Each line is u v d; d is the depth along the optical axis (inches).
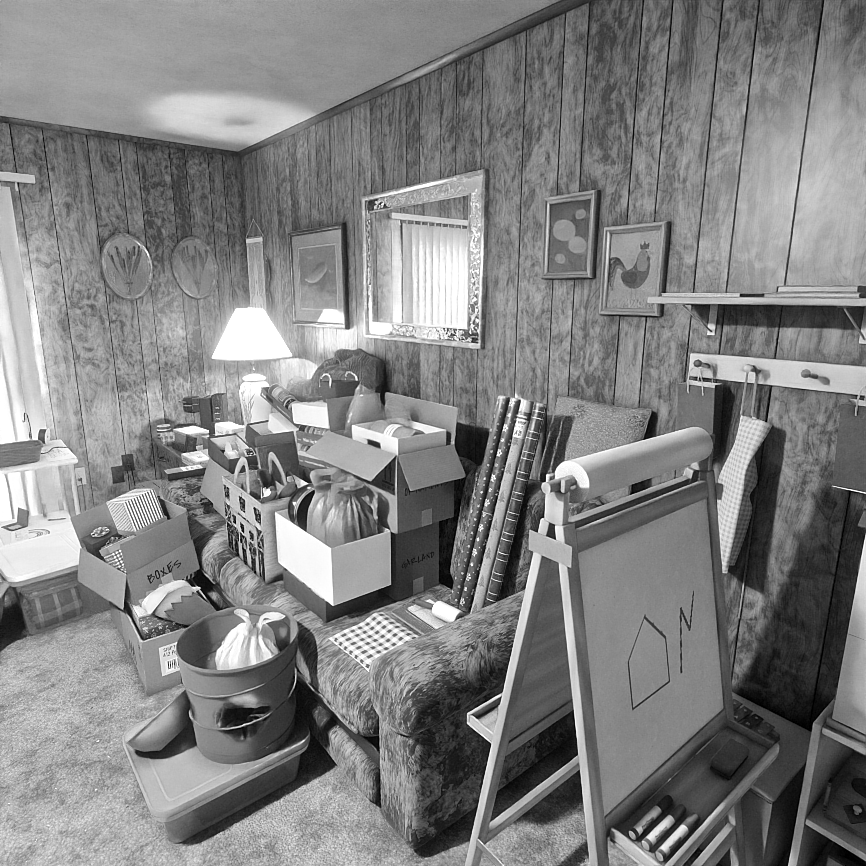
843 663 50.74
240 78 103.99
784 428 63.66
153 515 99.58
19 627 107.29
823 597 63.08
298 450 103.43
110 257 144.32
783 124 59.63
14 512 138.33
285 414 115.32
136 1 76.56
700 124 65.87
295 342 150.38
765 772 59.52
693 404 68.24
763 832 58.35
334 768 75.65
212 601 106.70
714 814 45.34
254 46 90.46
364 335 125.06
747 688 71.05
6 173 125.84
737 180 63.74
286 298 150.74
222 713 73.15
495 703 58.21
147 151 145.65
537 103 82.41
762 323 63.86
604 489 43.18
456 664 61.09
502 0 76.08
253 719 70.40
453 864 62.95
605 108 74.53
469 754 65.27
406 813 62.09
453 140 96.21
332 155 124.64
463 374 102.53
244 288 166.83
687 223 68.59
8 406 134.18
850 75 54.86
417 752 60.04
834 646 62.93
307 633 77.12
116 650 100.50
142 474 158.54
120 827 67.26
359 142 116.46
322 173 128.74
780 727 65.71
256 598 87.40
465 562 82.36
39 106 119.91
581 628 42.60
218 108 120.95
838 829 53.47
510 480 78.55
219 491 110.62
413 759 60.15
